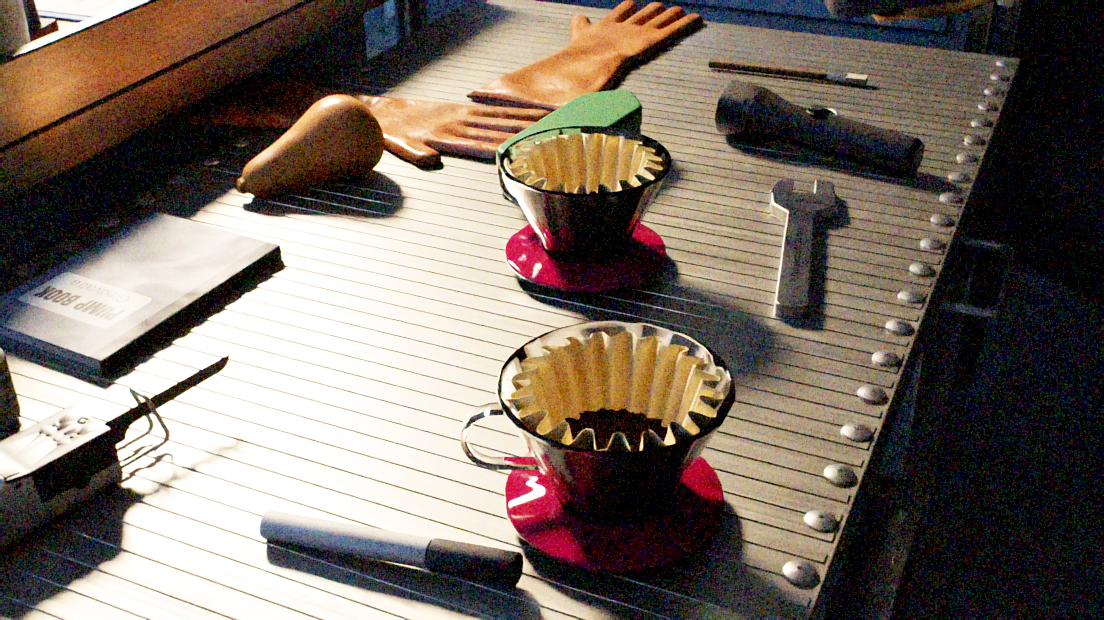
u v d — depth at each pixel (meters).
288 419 0.705
